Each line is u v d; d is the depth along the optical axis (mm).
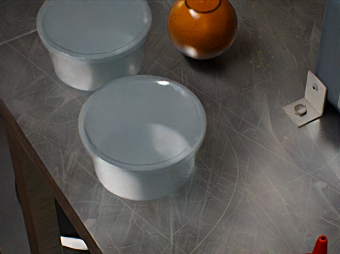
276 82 1093
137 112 1062
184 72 1103
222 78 1097
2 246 1780
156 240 950
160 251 941
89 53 1123
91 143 1033
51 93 1081
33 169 1289
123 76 1098
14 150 1264
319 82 1031
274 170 1008
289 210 974
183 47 1069
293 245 946
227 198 984
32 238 1418
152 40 1138
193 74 1101
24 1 1184
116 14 1168
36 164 1049
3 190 1867
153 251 941
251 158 1019
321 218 968
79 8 1175
